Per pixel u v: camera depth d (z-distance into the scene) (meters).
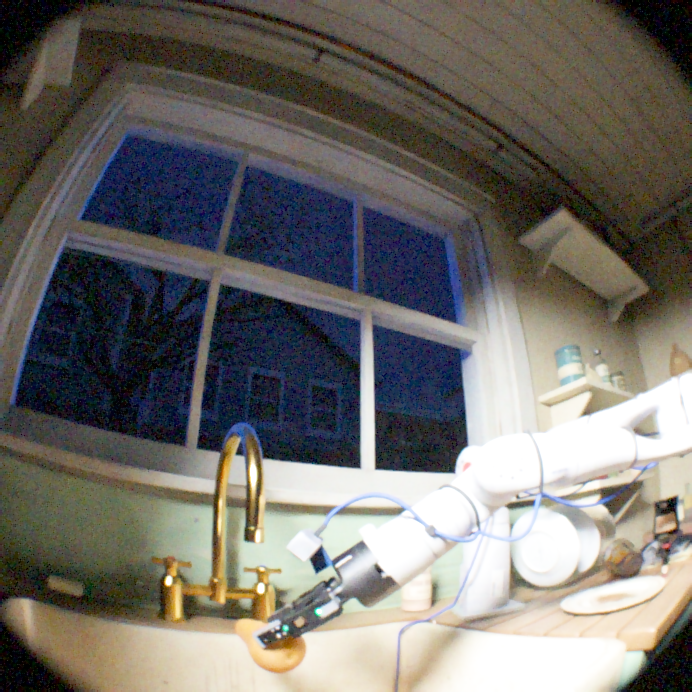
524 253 1.606
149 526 0.598
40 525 0.487
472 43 1.188
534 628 0.437
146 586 0.545
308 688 0.477
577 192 1.819
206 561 0.621
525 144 1.644
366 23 1.151
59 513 0.518
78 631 0.355
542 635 0.400
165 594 0.504
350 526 0.781
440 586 0.814
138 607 0.519
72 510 0.534
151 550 0.581
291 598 0.662
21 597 0.325
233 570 0.637
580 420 0.570
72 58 0.717
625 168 1.631
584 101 1.328
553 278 1.670
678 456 0.395
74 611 0.377
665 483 1.653
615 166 1.639
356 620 0.637
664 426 0.419
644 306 2.057
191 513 0.646
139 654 0.388
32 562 0.446
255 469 0.467
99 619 0.389
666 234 1.910
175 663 0.408
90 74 0.888
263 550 0.680
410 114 1.567
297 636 0.318
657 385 1.881
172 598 0.503
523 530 0.750
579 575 0.766
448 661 0.494
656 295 1.974
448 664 0.491
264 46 1.238
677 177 1.559
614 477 1.122
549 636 0.389
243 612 0.607
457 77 1.359
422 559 0.380
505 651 0.413
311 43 1.240
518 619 0.512
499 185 1.773
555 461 0.401
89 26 0.937
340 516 0.781
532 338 1.381
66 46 0.661
